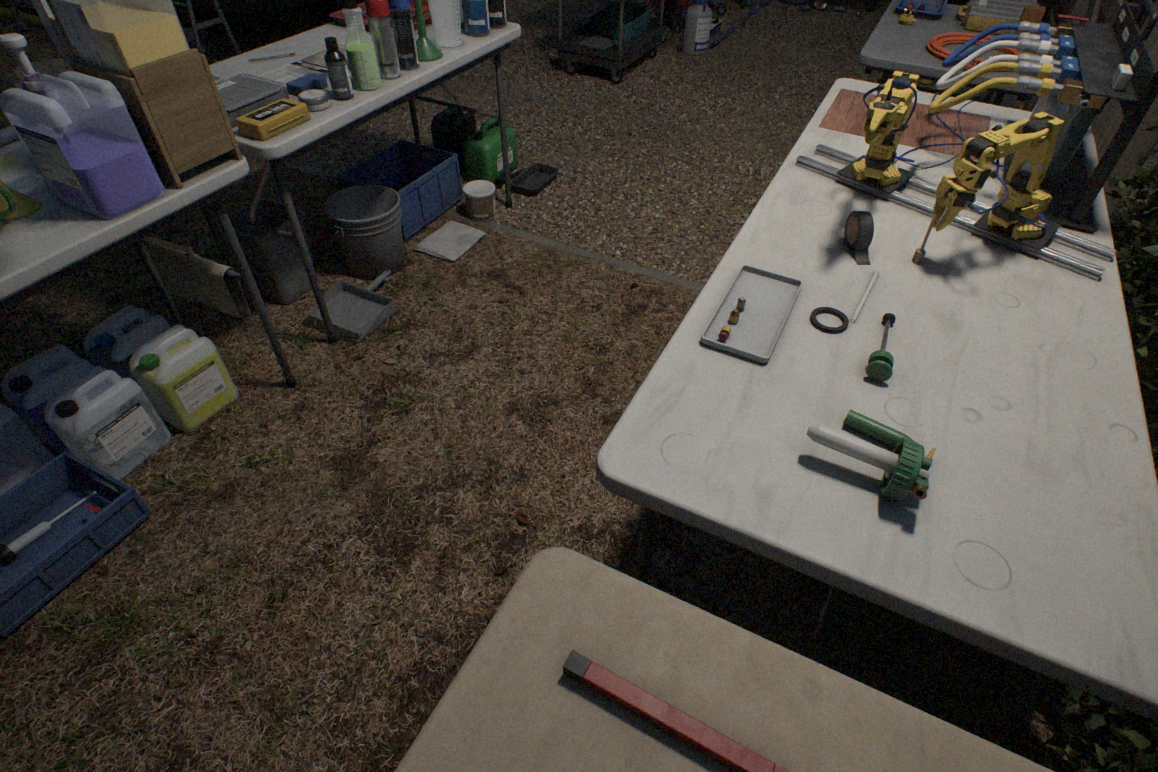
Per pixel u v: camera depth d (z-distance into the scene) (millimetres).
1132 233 1864
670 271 2567
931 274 1302
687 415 999
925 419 1008
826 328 1153
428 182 2668
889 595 796
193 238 2636
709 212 2917
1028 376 1088
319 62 2057
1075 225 1442
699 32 4375
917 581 805
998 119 1903
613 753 655
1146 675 729
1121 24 1566
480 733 665
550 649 730
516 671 711
